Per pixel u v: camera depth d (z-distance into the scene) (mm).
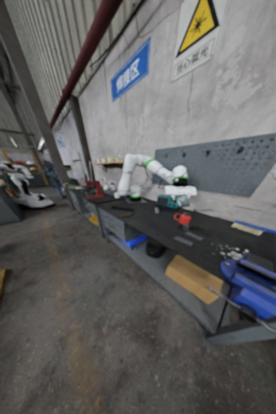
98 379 543
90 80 1392
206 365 590
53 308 813
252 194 707
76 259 1256
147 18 753
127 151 1417
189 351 635
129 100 1103
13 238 1597
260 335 404
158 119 970
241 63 558
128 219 852
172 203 1081
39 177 5792
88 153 2214
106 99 1323
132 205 1189
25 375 549
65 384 529
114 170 1822
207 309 716
